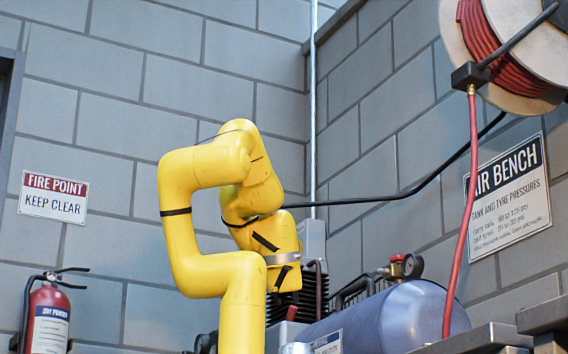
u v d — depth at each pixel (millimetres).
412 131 2714
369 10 3097
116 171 2939
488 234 2304
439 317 1834
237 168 1670
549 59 1836
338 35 3264
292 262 1859
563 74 1840
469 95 1795
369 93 2987
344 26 3237
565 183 2102
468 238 2372
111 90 3032
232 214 1834
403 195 2582
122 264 2839
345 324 1952
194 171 1688
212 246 3005
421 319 1816
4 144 2796
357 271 2834
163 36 3200
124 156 2972
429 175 2593
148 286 2855
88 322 2727
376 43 3008
